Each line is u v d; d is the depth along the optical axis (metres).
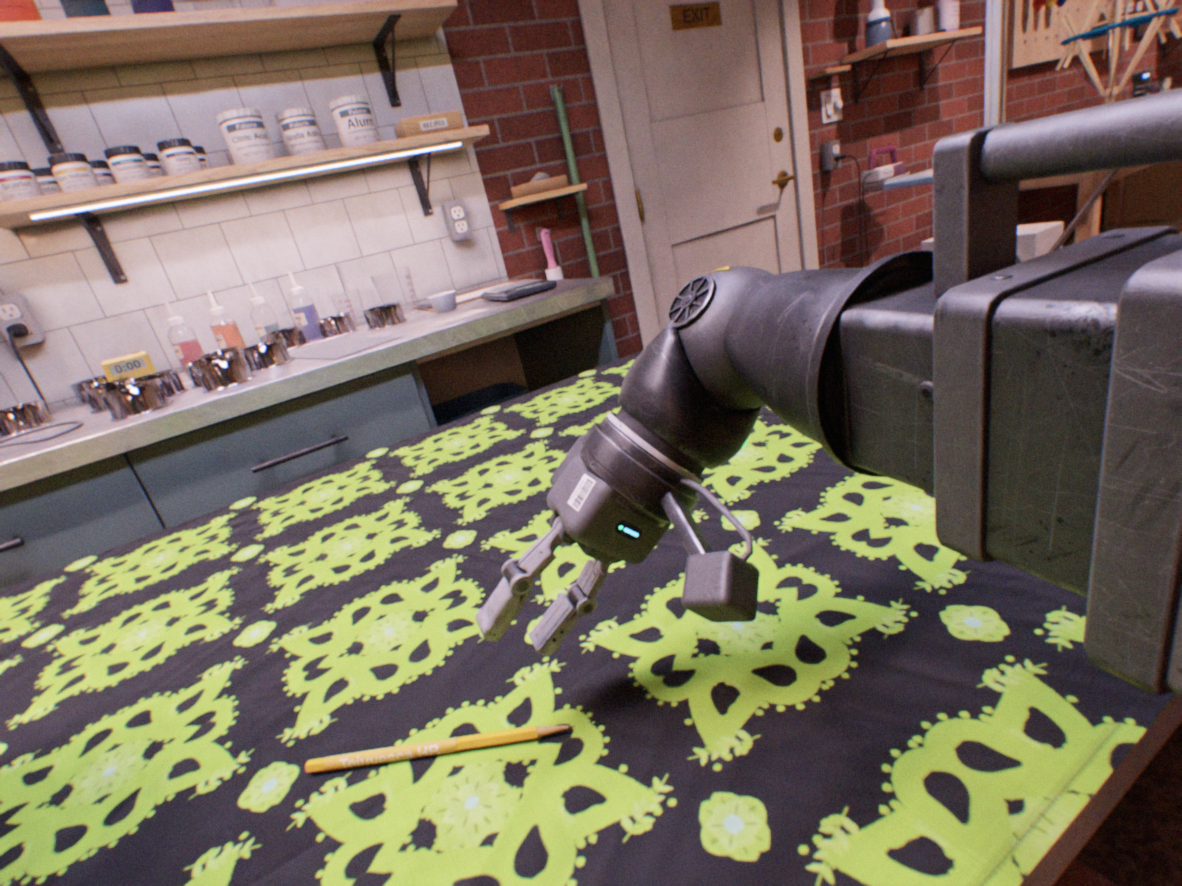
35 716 0.481
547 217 1.917
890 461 0.205
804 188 2.428
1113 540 0.130
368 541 0.644
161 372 1.195
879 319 0.191
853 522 0.478
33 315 1.346
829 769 0.293
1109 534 0.130
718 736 0.324
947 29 2.499
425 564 0.571
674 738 0.329
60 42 1.163
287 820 0.336
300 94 1.520
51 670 0.541
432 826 0.312
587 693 0.374
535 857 0.285
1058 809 0.253
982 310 0.149
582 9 1.823
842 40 2.388
